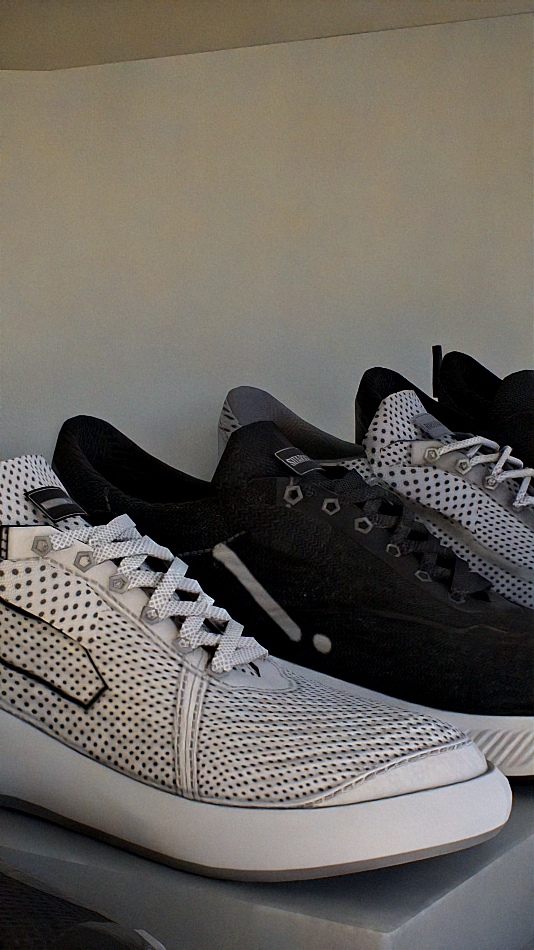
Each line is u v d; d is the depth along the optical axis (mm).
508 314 1639
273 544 785
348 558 778
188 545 802
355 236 1393
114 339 1149
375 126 1403
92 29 951
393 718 641
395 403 937
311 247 1340
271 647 796
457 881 642
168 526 805
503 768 731
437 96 1483
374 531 783
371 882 638
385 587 770
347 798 621
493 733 731
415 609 763
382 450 923
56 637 678
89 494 827
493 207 1591
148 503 814
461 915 643
